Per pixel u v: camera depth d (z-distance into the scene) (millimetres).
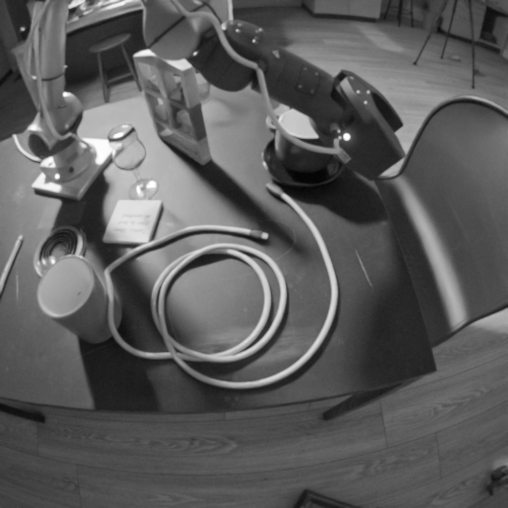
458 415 913
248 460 915
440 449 857
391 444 899
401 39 2632
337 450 912
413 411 951
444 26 2814
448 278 670
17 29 2657
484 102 500
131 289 426
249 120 603
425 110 1851
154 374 364
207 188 512
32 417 894
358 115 349
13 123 2186
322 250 436
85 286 399
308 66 328
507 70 2563
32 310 413
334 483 849
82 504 796
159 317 393
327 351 370
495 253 539
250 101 641
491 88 2172
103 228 484
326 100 346
